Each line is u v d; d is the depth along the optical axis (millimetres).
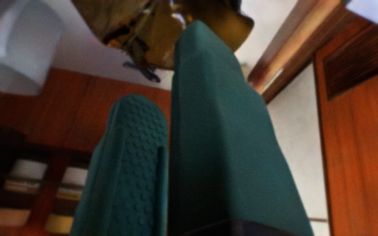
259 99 67
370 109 983
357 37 1157
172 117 55
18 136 355
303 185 1346
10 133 337
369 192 906
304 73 1576
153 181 87
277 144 59
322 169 1208
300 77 1621
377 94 968
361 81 1054
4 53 381
